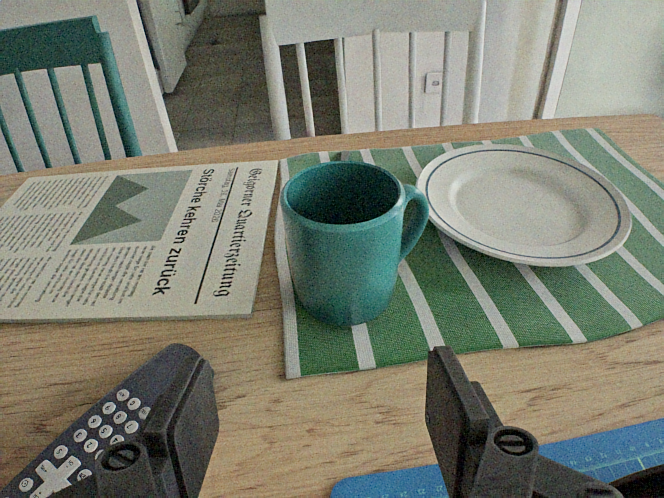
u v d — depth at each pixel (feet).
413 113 2.680
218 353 1.009
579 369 0.923
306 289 0.982
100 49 2.287
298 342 1.011
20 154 6.039
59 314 1.098
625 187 1.441
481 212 1.332
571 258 1.091
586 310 1.040
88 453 0.756
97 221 1.413
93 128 5.955
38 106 5.632
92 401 0.919
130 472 0.308
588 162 1.578
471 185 1.449
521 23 5.857
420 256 1.223
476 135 1.783
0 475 0.788
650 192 1.414
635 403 0.849
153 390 0.858
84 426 0.798
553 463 0.323
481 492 0.282
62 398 0.926
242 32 13.136
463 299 1.089
